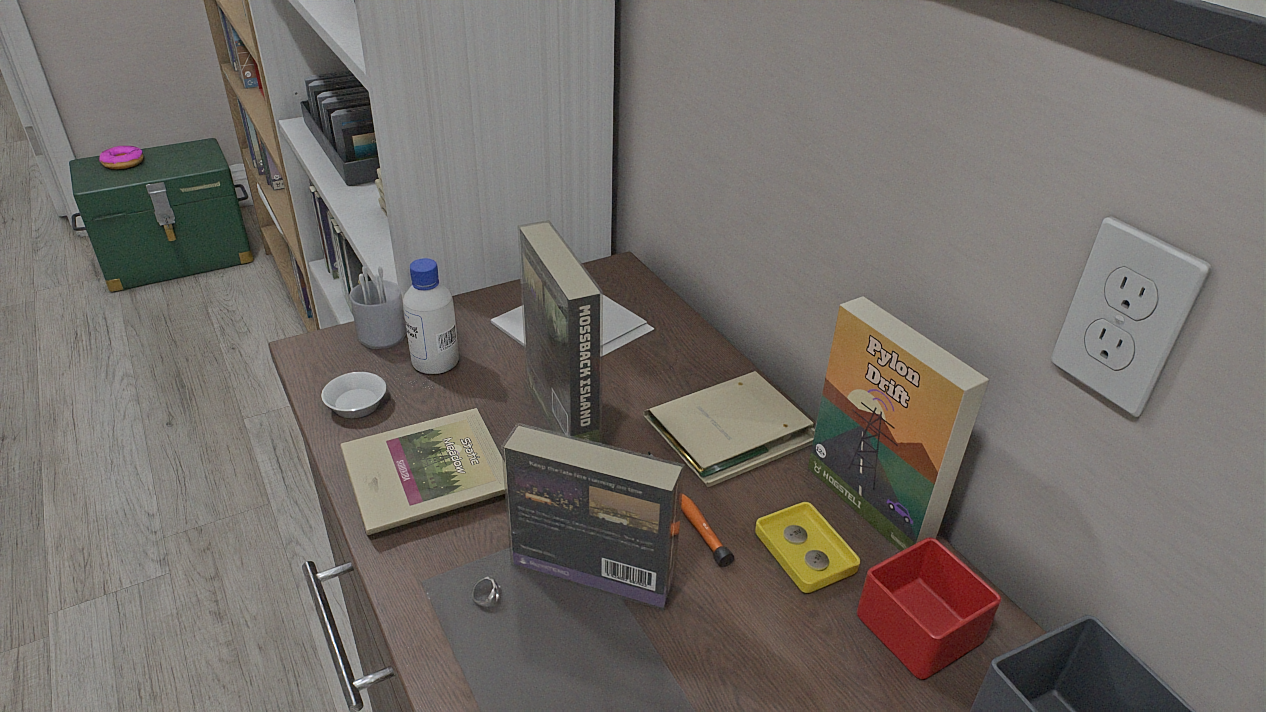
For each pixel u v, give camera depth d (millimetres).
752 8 809
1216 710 584
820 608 680
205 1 2213
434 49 911
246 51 2122
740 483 787
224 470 1903
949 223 672
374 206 1363
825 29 733
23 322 2319
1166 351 542
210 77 2645
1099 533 628
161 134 2661
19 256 2585
